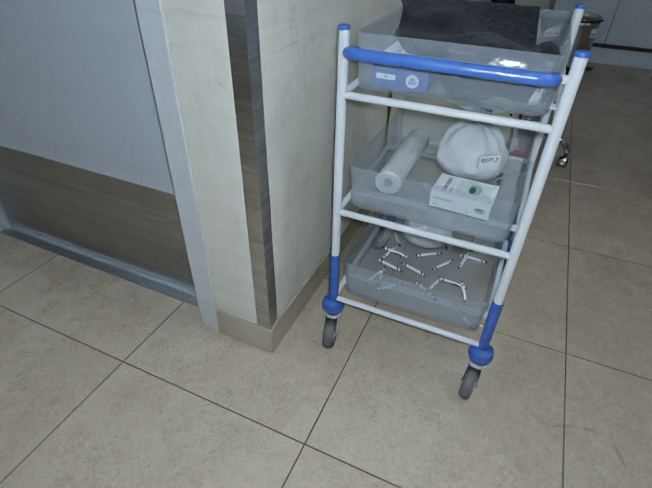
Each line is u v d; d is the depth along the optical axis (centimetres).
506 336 143.2
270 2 88.1
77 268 166.1
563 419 120.1
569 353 138.2
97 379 127.5
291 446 112.7
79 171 146.2
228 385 126.7
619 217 200.8
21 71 131.9
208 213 115.0
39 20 118.0
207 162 105.4
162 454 110.5
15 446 111.4
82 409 119.9
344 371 131.3
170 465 108.3
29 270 164.8
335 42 120.9
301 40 103.5
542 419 120.0
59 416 118.2
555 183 225.1
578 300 157.2
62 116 135.1
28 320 145.1
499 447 113.5
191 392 124.8
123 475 106.2
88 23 111.6
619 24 385.6
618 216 201.5
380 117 178.7
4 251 173.4
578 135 274.5
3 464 107.8
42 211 169.7
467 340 118.8
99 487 104.0
